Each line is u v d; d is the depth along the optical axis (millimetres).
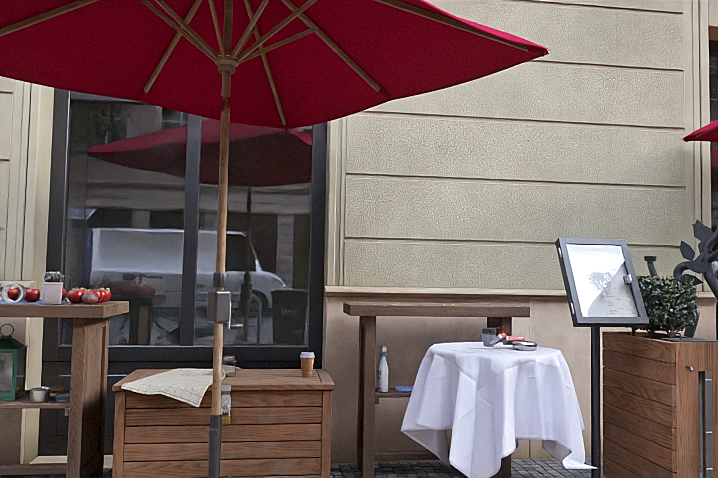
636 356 3189
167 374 3246
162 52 3141
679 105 4153
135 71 3193
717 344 2941
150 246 5351
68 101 3836
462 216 3907
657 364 3009
